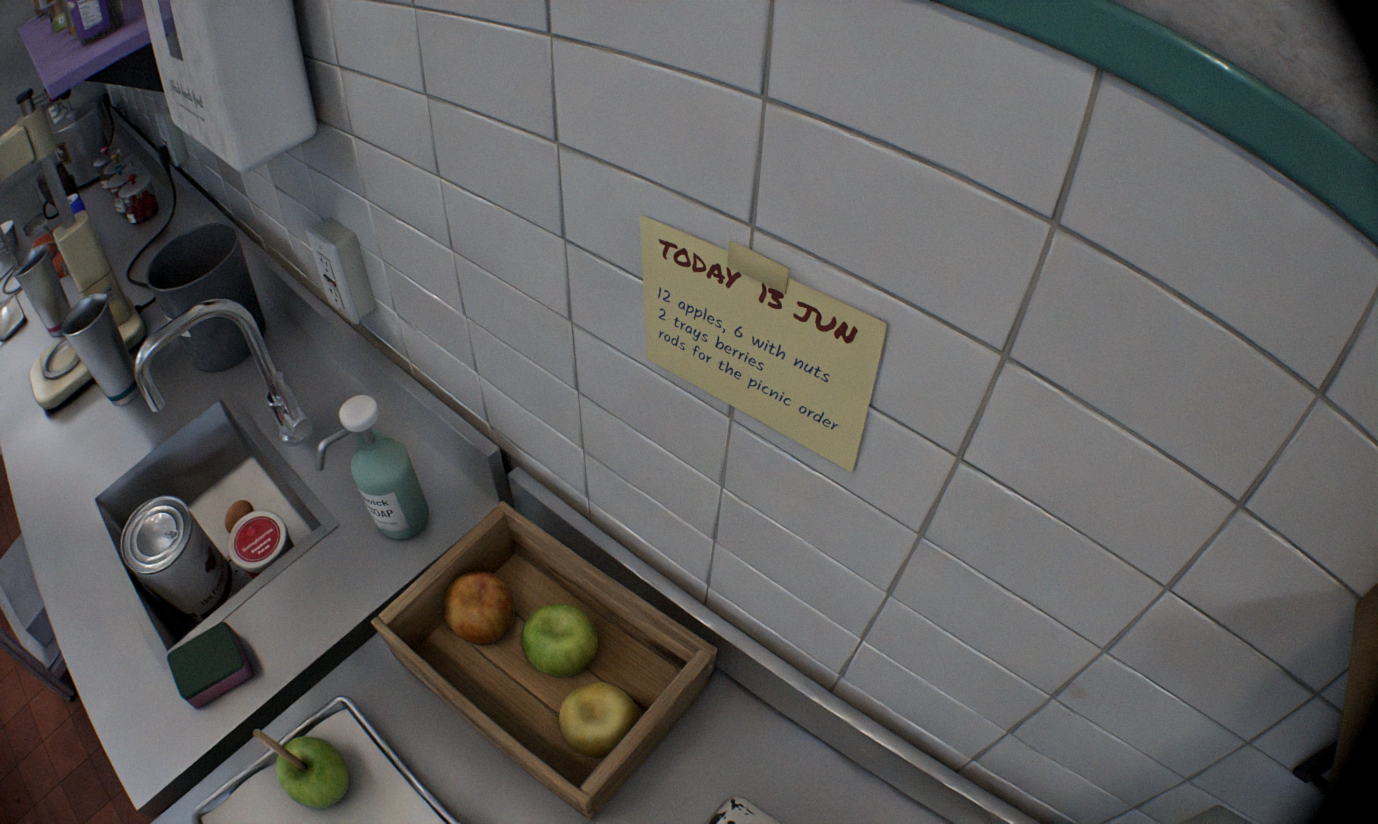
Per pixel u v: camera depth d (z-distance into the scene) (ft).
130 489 2.908
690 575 2.296
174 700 2.124
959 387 1.190
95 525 2.626
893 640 1.739
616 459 2.181
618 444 2.121
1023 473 1.181
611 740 1.963
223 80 1.814
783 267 1.305
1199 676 1.058
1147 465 0.975
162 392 3.219
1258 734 0.973
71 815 3.821
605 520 2.488
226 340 3.224
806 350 1.388
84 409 3.132
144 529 2.637
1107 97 0.737
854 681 1.987
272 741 1.671
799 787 2.036
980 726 1.679
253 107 1.951
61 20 3.157
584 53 1.333
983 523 1.314
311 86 2.214
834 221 1.184
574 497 2.555
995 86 0.848
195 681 2.094
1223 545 0.912
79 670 2.130
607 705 2.030
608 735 1.960
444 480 2.882
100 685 2.105
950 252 1.059
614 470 2.230
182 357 3.398
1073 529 1.164
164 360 3.385
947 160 0.972
